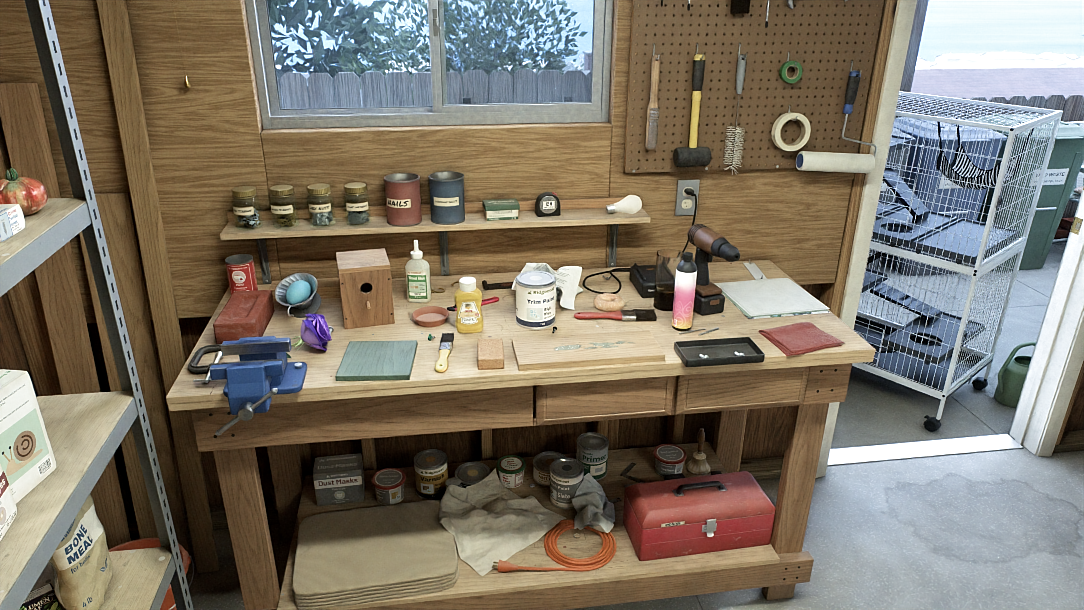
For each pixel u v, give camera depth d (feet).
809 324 6.718
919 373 11.199
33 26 4.386
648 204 7.828
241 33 6.618
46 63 4.472
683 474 8.566
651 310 6.922
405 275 7.742
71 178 4.749
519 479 8.301
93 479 4.597
